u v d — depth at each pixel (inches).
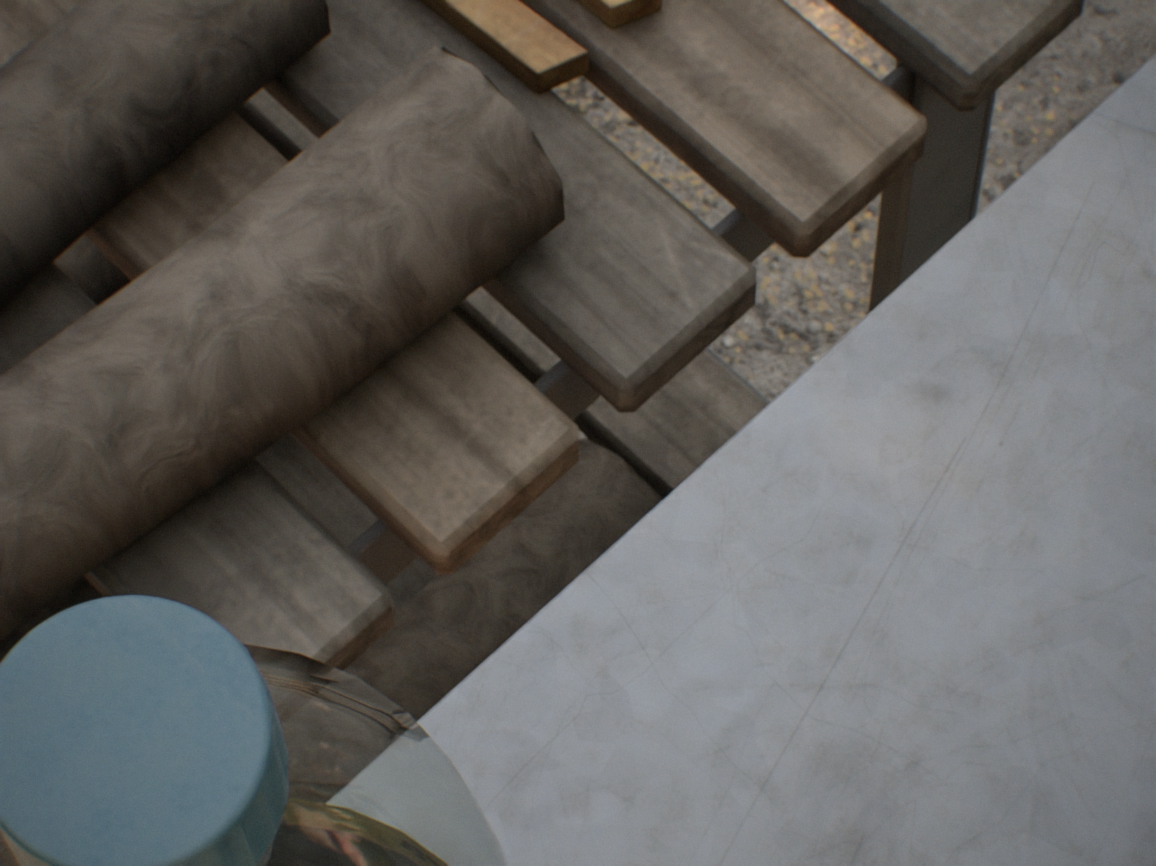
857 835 24.58
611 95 37.84
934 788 24.73
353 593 34.56
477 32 37.21
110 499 33.36
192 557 34.79
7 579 33.04
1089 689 25.05
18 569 33.08
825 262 61.02
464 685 25.20
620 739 24.97
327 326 33.96
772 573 25.55
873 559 25.58
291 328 33.77
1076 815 24.61
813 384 26.26
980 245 26.78
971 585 25.46
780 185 36.62
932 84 37.83
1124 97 27.38
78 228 35.72
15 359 35.90
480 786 24.83
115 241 36.60
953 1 37.64
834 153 36.78
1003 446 25.98
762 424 26.12
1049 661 25.16
